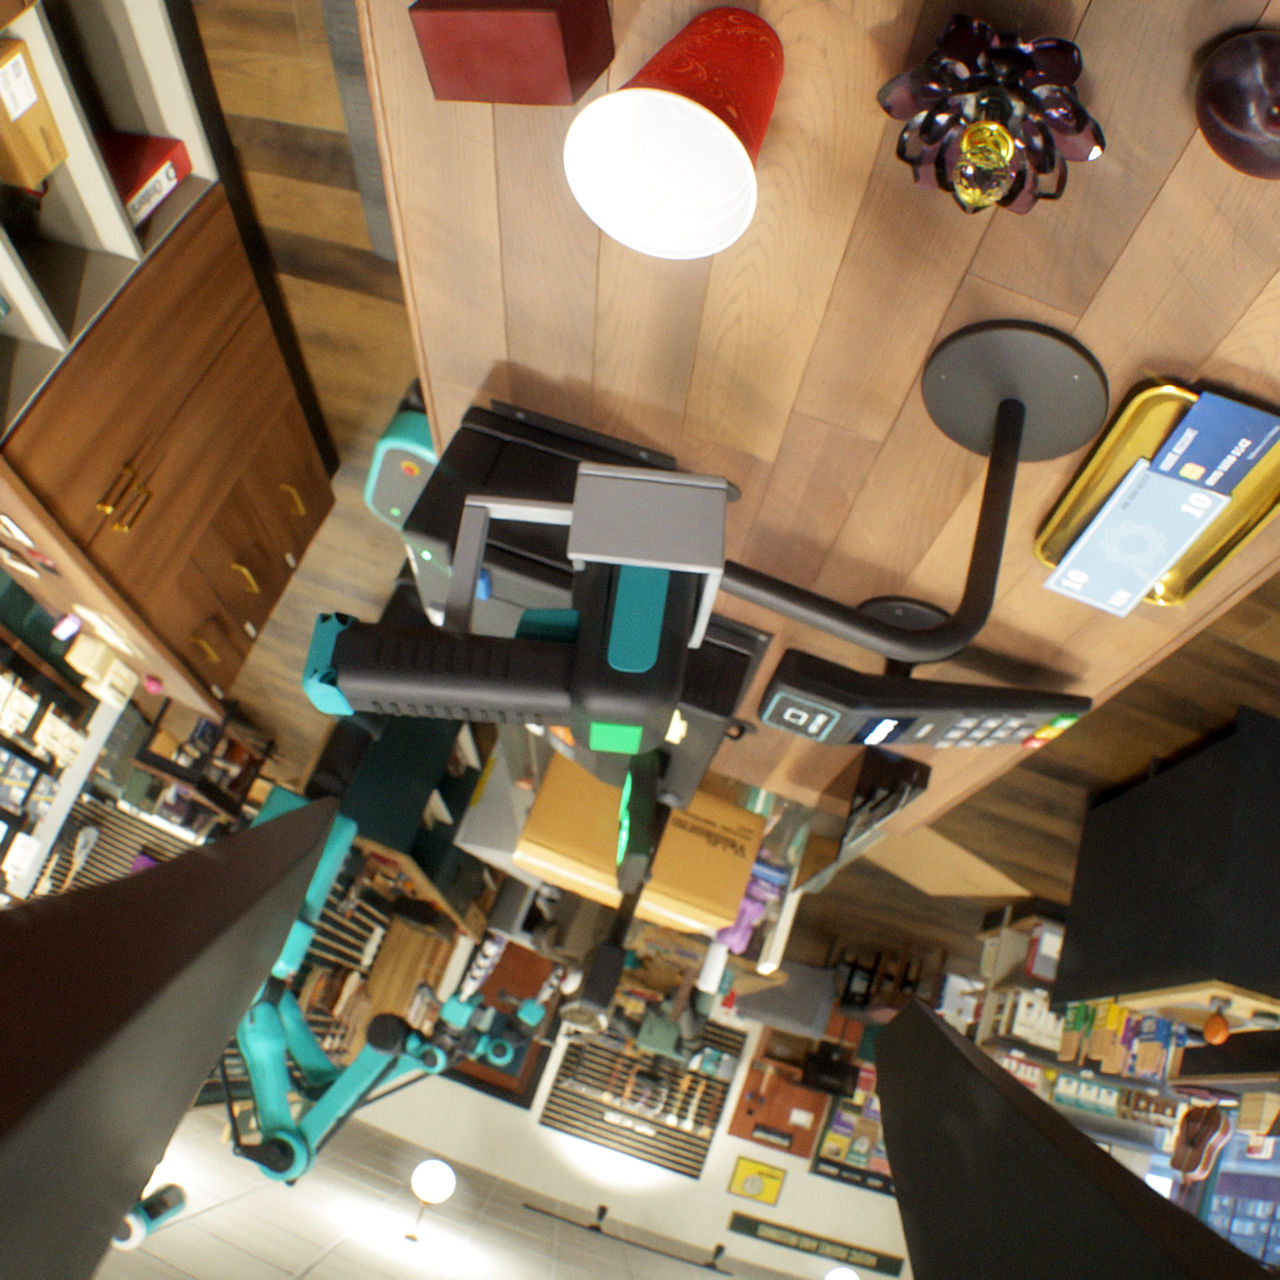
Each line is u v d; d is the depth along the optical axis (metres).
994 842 3.797
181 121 1.547
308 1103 5.911
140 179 1.540
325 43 1.435
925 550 0.665
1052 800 3.223
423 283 0.590
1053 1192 0.086
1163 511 0.523
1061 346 0.449
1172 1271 0.070
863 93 0.373
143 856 9.224
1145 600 0.592
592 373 0.620
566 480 0.672
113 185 1.419
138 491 1.827
